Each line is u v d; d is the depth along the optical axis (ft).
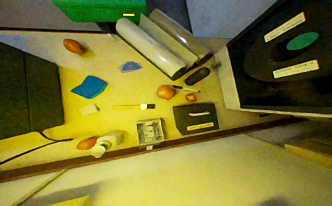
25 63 0.740
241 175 0.583
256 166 0.642
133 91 1.135
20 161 0.887
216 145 0.975
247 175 0.578
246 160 0.710
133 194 0.532
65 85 1.009
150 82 1.183
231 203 0.437
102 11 1.008
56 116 0.893
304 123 1.326
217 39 1.433
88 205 0.472
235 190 0.495
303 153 0.666
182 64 0.868
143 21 1.016
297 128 1.184
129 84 1.133
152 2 4.470
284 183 0.505
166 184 0.574
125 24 0.895
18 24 3.098
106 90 1.080
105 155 0.946
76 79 1.034
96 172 0.750
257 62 0.675
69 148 0.966
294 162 0.642
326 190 0.451
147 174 0.672
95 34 1.112
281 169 0.596
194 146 1.001
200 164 0.718
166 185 0.567
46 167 0.841
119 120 1.077
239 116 1.383
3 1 2.451
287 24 0.503
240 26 2.230
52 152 0.938
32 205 0.529
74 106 1.007
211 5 3.012
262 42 0.626
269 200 0.434
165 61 0.873
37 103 0.768
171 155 0.878
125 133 1.077
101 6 0.962
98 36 1.116
